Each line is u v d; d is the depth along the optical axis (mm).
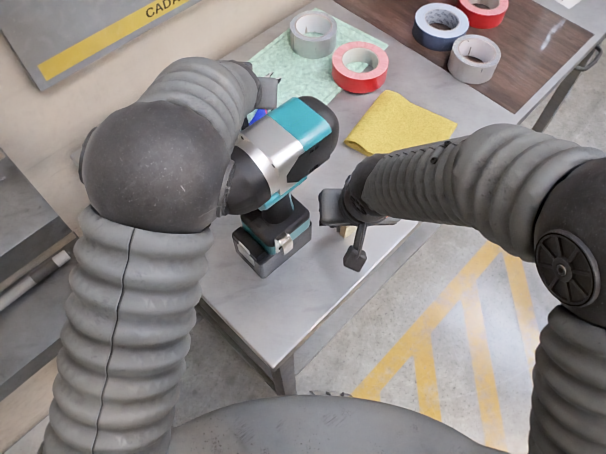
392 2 1161
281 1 1093
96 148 273
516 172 269
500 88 1024
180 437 523
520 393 1575
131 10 801
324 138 604
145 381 308
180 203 277
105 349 293
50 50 738
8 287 1000
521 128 305
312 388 1568
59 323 965
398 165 420
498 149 289
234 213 585
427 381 1588
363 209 524
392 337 1660
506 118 983
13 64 726
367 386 1576
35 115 811
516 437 1506
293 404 547
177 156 272
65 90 824
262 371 1377
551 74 1051
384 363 1615
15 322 963
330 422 535
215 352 1618
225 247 817
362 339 1654
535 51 1088
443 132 943
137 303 287
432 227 1609
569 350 247
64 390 309
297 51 1048
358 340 1652
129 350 296
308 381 1579
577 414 258
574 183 230
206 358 1607
